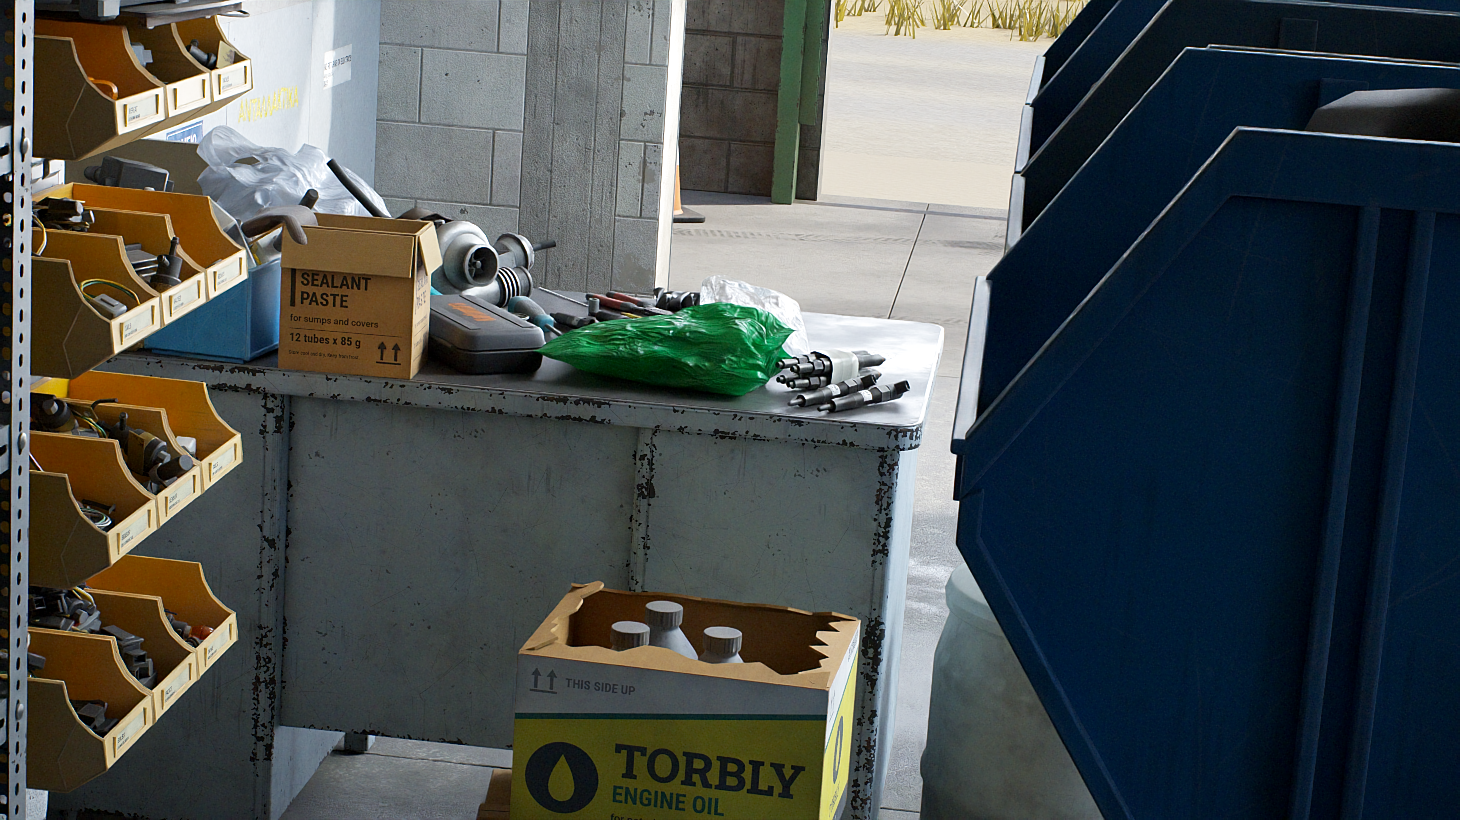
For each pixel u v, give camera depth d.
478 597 3.652
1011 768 3.652
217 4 2.811
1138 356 0.791
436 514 3.634
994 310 1.079
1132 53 1.359
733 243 9.312
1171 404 0.793
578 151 7.153
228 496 3.624
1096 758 0.811
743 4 10.266
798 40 10.118
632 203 7.165
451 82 7.154
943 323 8.158
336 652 3.693
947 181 11.183
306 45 6.451
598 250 7.203
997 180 11.312
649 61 7.084
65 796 3.744
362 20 6.955
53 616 2.912
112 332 2.623
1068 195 1.066
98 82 2.659
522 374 3.618
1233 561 0.800
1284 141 0.767
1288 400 0.789
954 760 3.719
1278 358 0.787
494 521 3.627
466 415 3.600
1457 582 0.794
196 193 5.167
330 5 6.633
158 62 2.859
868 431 3.481
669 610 3.092
